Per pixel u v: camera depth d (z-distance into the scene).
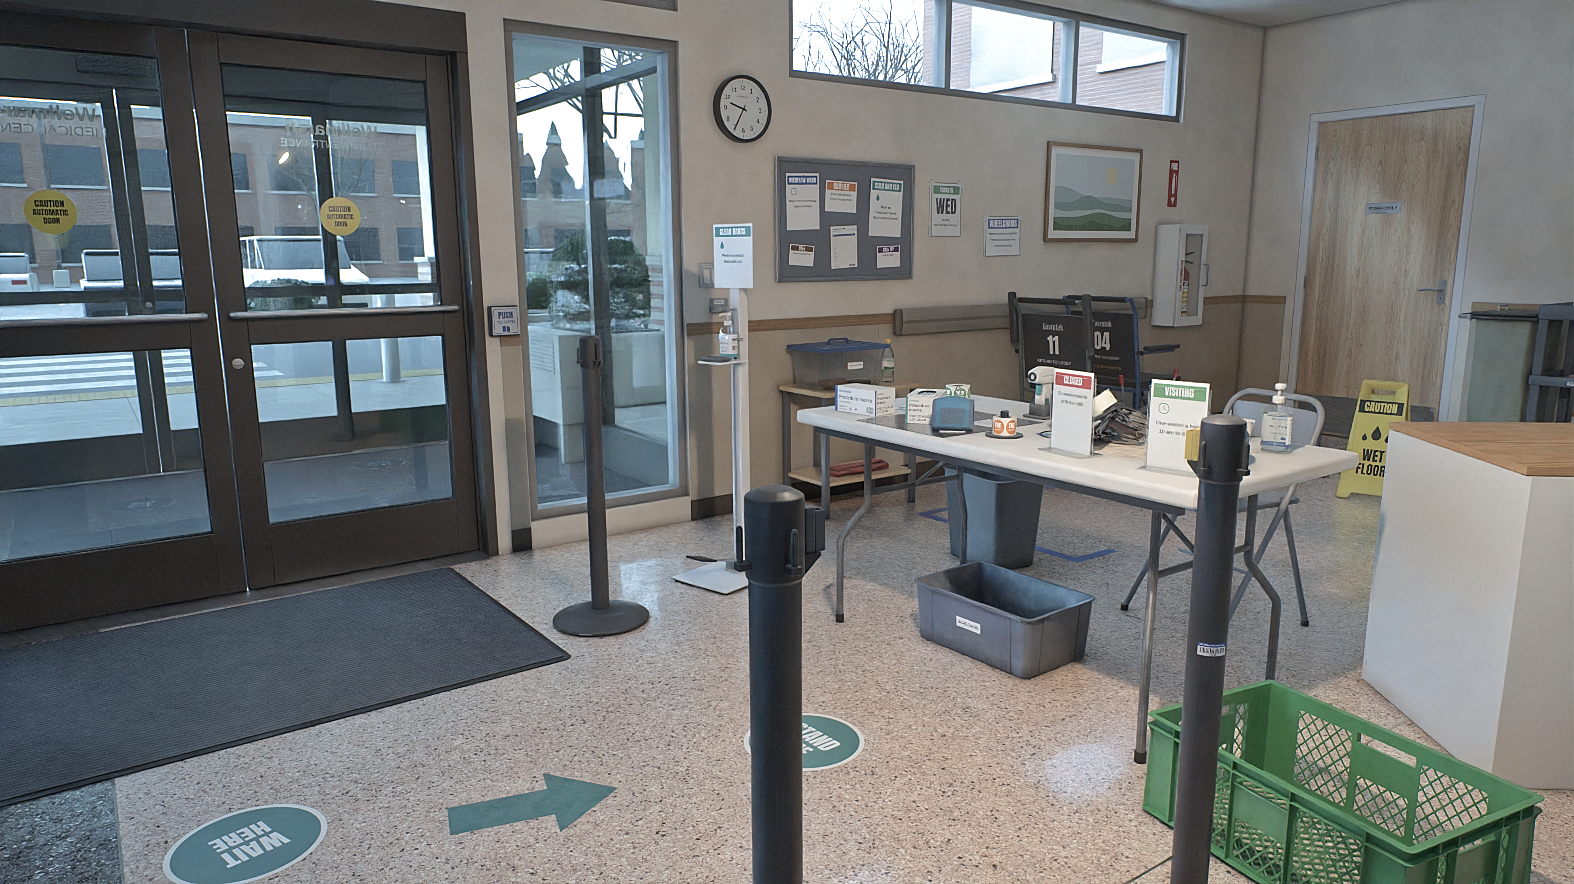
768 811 1.192
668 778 2.463
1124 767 2.502
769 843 1.199
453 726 2.742
